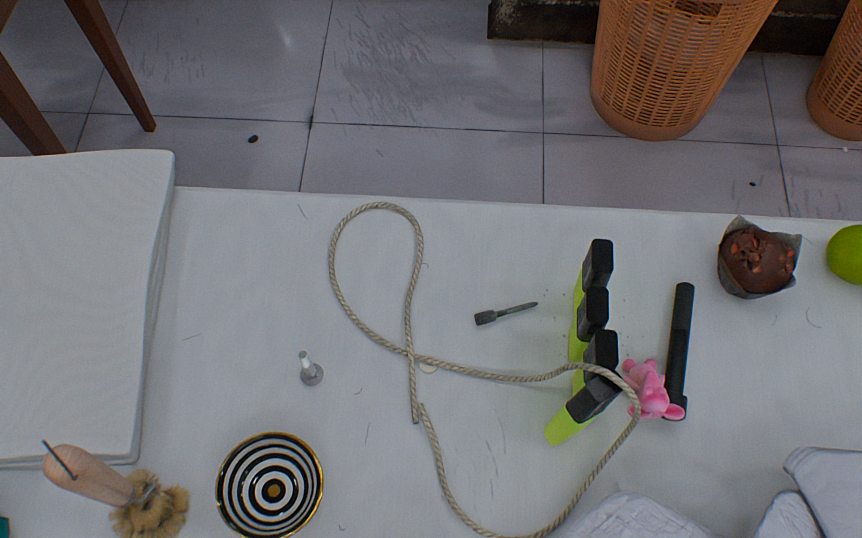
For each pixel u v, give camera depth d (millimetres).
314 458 735
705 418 783
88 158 897
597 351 694
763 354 814
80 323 799
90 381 771
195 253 880
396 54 2118
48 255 836
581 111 2019
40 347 788
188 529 741
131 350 786
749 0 1487
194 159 1966
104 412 757
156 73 2101
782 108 2016
